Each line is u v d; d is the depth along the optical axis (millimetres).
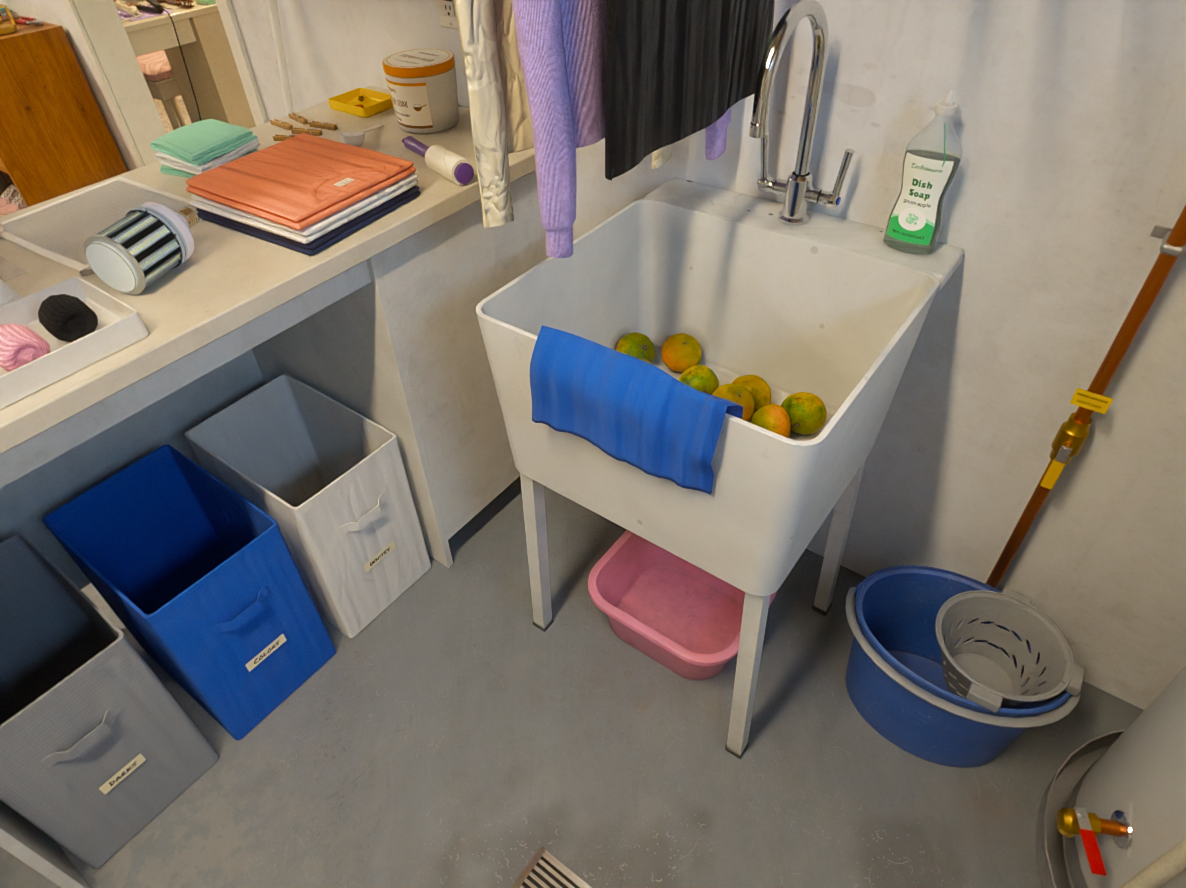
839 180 1218
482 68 920
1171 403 1157
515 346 1103
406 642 1687
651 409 957
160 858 1363
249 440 1730
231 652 1407
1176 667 1405
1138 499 1272
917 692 1293
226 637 1383
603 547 1873
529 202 1560
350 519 1534
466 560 1859
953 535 1550
